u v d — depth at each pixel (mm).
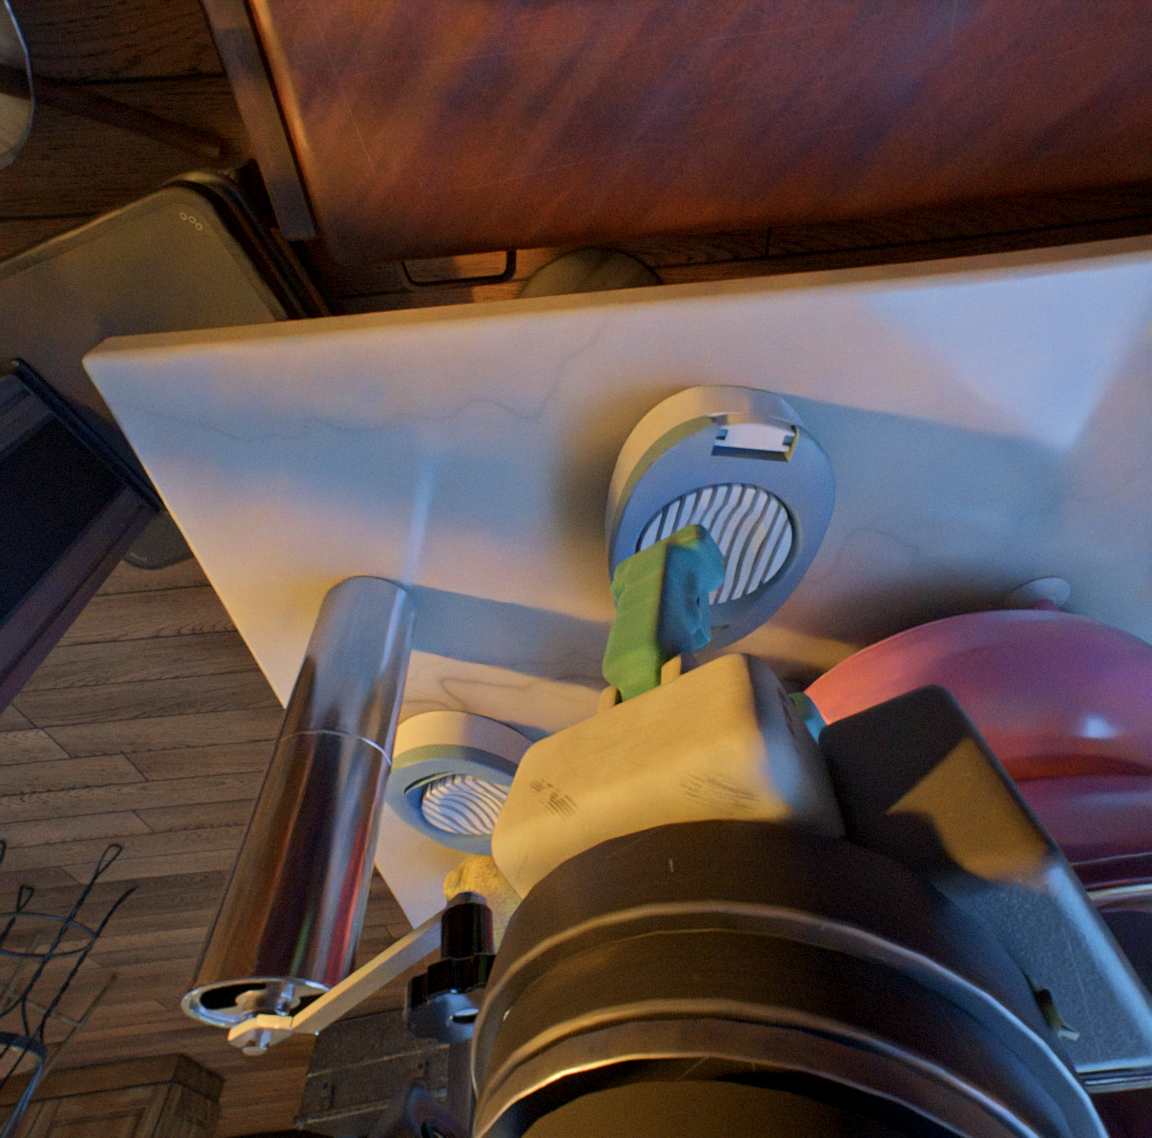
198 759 1696
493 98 426
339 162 446
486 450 283
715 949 64
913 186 472
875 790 87
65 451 775
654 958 65
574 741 104
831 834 82
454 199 463
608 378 264
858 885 68
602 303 250
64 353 748
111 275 696
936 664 312
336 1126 2938
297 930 200
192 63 782
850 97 436
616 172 457
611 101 430
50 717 1555
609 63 417
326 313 862
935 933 66
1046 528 327
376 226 472
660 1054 57
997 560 340
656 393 269
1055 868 69
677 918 66
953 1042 59
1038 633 309
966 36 420
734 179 463
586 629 359
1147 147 466
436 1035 146
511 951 77
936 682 308
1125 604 366
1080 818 234
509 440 281
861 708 324
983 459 298
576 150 447
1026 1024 63
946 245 953
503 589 337
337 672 276
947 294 248
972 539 330
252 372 255
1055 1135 58
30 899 2140
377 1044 2969
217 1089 3547
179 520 299
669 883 69
